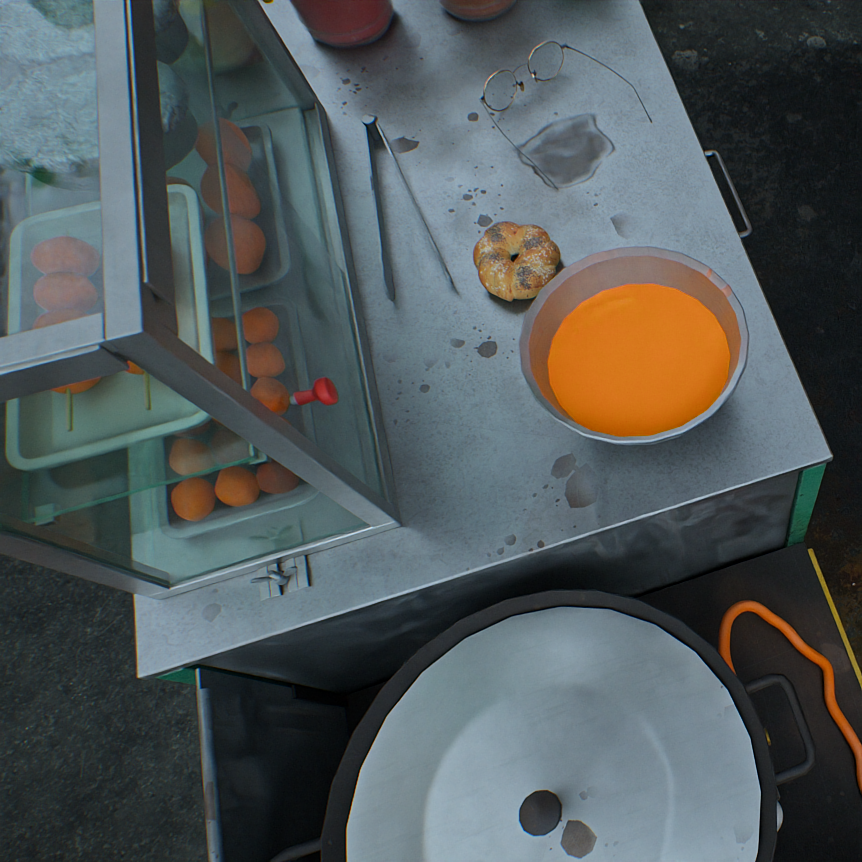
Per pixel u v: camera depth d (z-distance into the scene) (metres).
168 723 1.390
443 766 0.599
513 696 0.621
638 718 0.617
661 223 0.785
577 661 0.641
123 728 1.384
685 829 0.591
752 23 2.145
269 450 0.487
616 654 0.650
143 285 0.375
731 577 0.909
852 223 1.881
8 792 1.338
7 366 0.354
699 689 0.648
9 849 1.305
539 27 0.890
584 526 0.656
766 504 0.768
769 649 0.878
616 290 0.689
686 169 0.814
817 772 0.828
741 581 0.908
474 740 0.606
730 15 2.155
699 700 0.642
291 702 0.734
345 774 0.612
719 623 0.888
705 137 1.975
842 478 1.616
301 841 0.678
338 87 0.844
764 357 0.727
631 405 0.645
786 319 1.766
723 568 0.914
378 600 0.627
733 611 0.832
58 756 1.363
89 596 1.474
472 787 0.591
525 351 0.626
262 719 0.677
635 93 0.854
